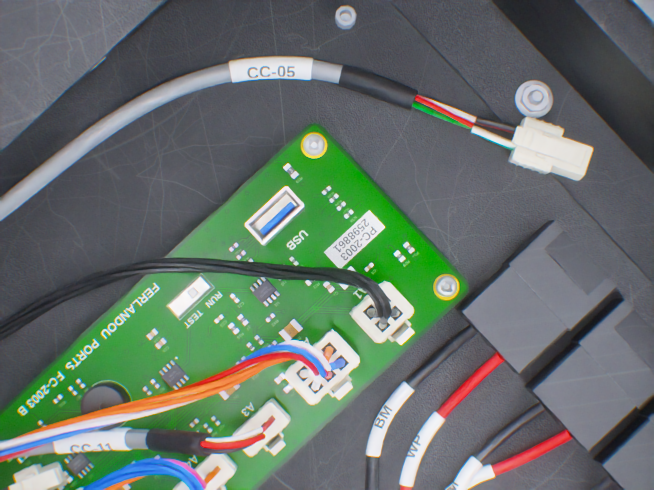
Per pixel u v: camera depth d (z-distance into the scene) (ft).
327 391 1.335
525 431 1.458
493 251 1.463
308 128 1.427
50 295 1.437
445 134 1.466
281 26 1.468
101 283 1.427
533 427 1.458
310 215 1.425
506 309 1.414
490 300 1.415
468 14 1.465
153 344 1.420
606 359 1.412
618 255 1.464
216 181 1.463
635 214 1.461
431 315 1.423
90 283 1.425
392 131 1.466
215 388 1.355
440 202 1.464
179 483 1.401
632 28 1.471
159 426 1.418
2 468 1.415
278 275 1.377
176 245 1.461
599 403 1.412
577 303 1.413
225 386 1.350
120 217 1.462
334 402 1.420
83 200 1.462
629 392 1.411
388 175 1.465
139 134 1.464
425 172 1.465
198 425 1.418
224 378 1.345
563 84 1.464
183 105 1.465
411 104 1.443
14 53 1.143
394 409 1.447
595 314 1.462
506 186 1.465
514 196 1.465
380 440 1.447
